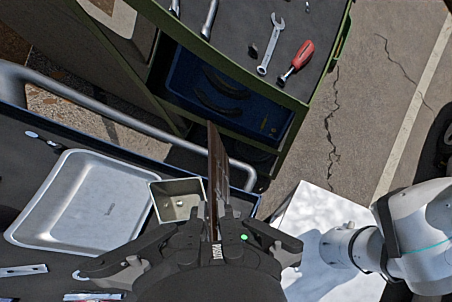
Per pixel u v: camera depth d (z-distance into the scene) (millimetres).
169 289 81
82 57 850
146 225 471
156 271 113
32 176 413
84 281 437
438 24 1828
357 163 1576
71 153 405
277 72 550
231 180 1253
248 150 1116
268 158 1170
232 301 82
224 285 87
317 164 1458
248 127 780
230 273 94
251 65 525
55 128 419
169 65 738
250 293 90
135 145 1064
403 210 296
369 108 1598
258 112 850
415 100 1775
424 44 1784
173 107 715
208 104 752
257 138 859
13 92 388
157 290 83
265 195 1337
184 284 83
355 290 730
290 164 1387
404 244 321
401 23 1679
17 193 408
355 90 1545
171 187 437
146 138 1079
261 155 1145
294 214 641
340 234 608
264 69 530
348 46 1507
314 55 588
